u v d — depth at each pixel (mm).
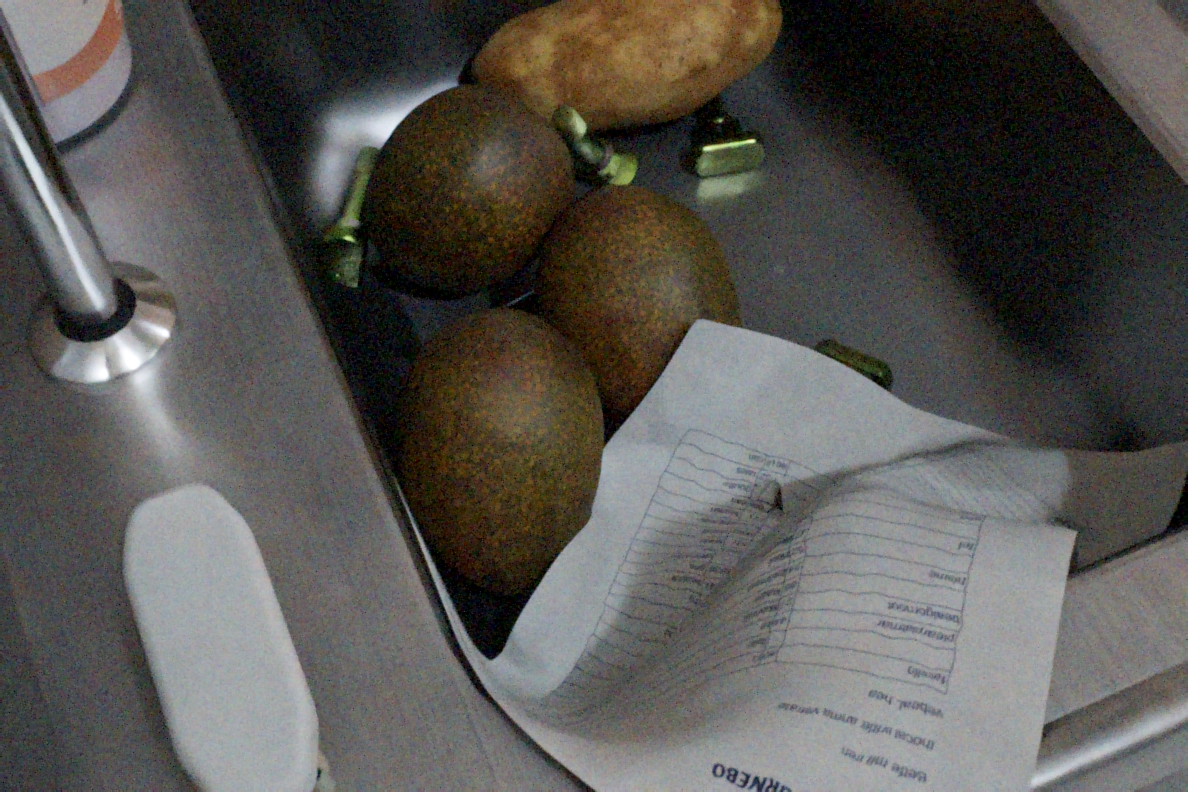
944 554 433
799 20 693
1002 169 588
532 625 534
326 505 441
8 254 491
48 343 461
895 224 650
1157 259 521
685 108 651
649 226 566
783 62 700
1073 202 554
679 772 391
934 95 617
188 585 397
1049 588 420
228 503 413
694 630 470
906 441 600
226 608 394
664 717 425
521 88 650
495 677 520
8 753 352
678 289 562
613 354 565
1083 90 531
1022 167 576
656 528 574
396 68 677
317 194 666
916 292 634
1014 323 605
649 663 490
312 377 464
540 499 518
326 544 434
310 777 374
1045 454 574
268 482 445
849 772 389
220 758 373
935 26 602
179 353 470
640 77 637
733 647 438
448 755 401
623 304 560
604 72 638
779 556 454
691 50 635
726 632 447
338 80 670
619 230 564
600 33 638
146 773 400
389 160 592
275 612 394
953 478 526
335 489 443
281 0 629
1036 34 546
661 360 565
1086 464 565
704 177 673
